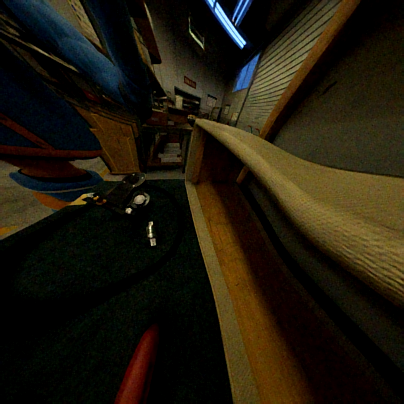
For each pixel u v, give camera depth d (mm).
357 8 197
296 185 51
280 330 162
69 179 498
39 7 298
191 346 141
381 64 192
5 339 137
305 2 2386
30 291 156
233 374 132
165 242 236
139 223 249
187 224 288
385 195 63
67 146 408
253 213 354
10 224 888
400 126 173
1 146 355
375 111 185
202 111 5629
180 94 4762
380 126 180
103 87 334
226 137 111
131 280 162
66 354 133
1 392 126
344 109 204
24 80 359
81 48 305
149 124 1211
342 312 223
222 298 163
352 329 211
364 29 212
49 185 474
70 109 404
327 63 223
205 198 352
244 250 247
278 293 190
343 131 200
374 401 163
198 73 4479
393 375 196
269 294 185
